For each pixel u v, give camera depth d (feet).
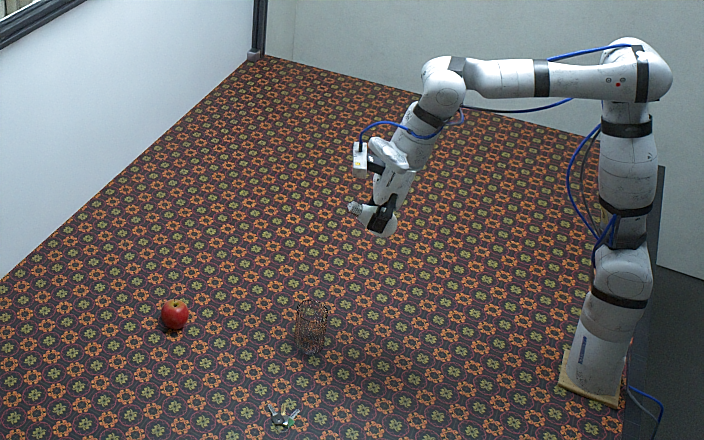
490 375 5.534
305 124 8.477
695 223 9.414
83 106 6.932
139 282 6.398
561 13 9.432
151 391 5.457
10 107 6.070
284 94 9.051
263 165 7.817
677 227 9.545
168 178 7.649
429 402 5.345
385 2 10.635
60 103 6.625
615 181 4.798
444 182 7.527
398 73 10.892
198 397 5.408
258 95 9.040
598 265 5.072
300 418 5.249
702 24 8.655
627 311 5.031
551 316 6.011
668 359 8.565
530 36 9.727
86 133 7.070
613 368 5.243
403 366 5.615
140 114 7.835
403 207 7.201
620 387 5.429
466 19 10.099
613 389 5.309
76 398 5.415
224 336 5.883
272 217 7.103
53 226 6.945
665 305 9.261
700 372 8.407
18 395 5.444
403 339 5.833
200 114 8.690
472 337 5.840
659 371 8.426
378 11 10.737
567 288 6.268
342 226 6.978
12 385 5.519
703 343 8.753
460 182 7.523
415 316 6.031
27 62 6.127
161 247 6.769
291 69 9.584
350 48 11.172
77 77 6.755
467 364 5.622
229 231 6.941
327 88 9.159
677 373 8.400
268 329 5.937
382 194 5.115
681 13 8.731
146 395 5.428
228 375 5.568
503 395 5.386
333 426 5.191
